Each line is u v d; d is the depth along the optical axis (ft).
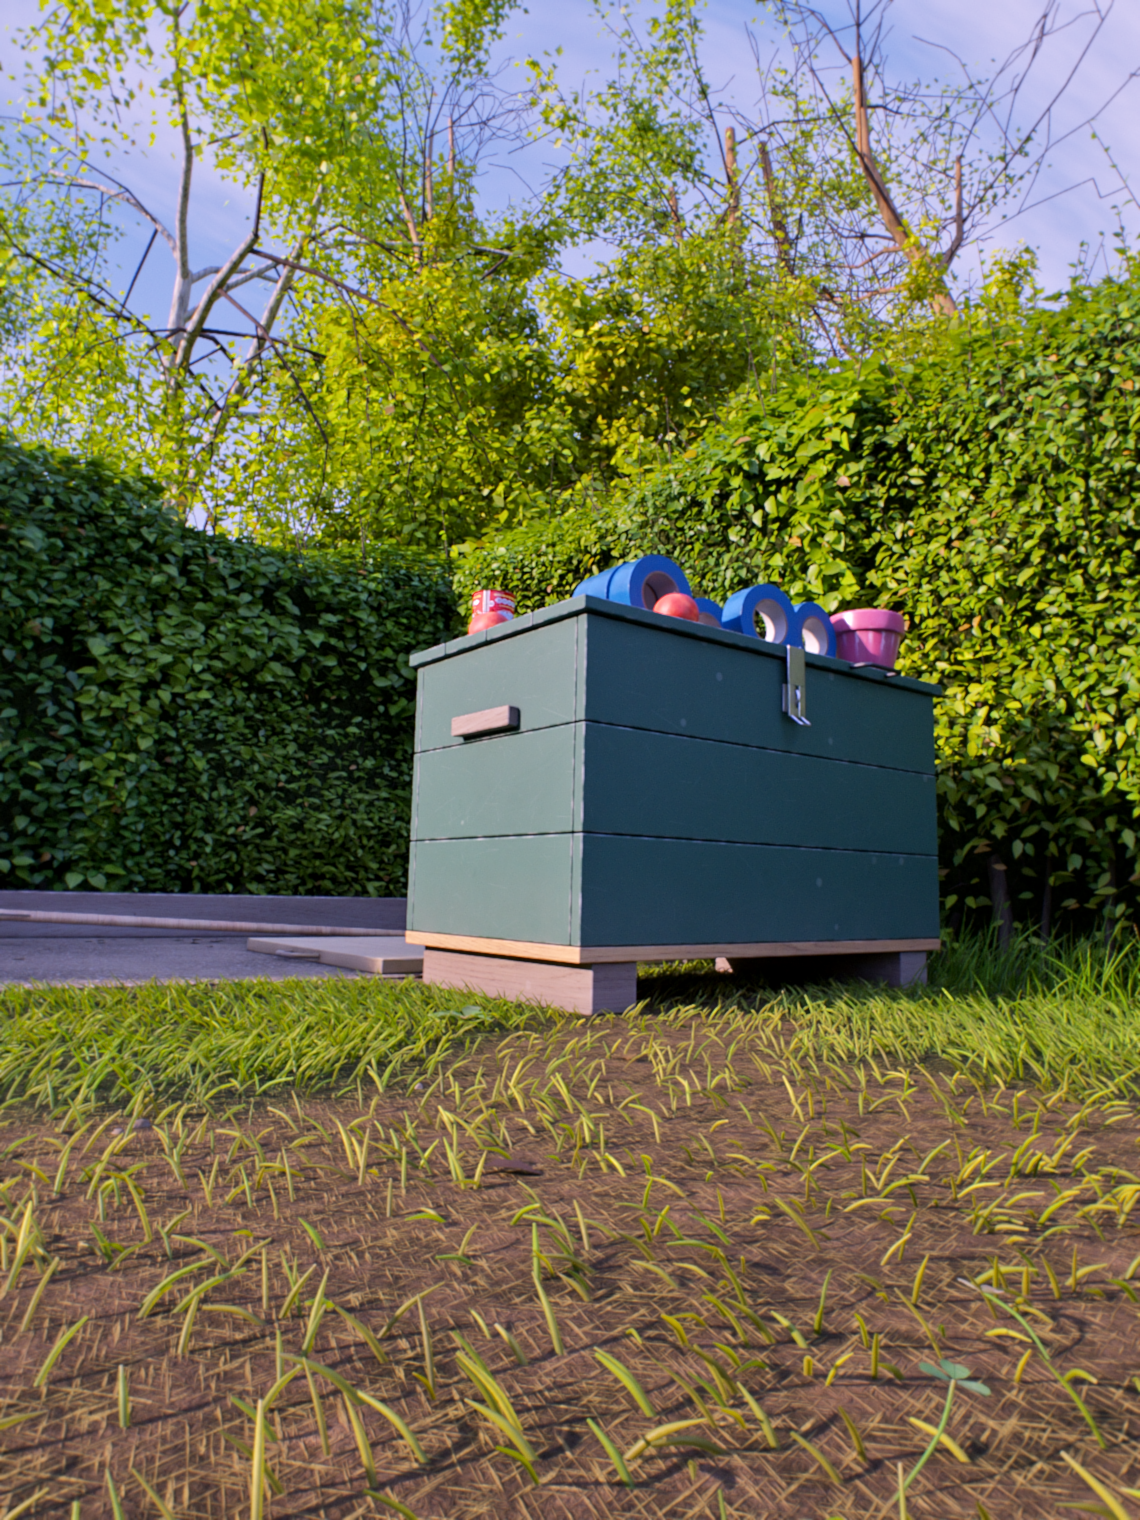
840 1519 0.785
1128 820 6.550
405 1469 0.891
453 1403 1.011
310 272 19.376
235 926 8.388
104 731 9.851
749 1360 1.121
